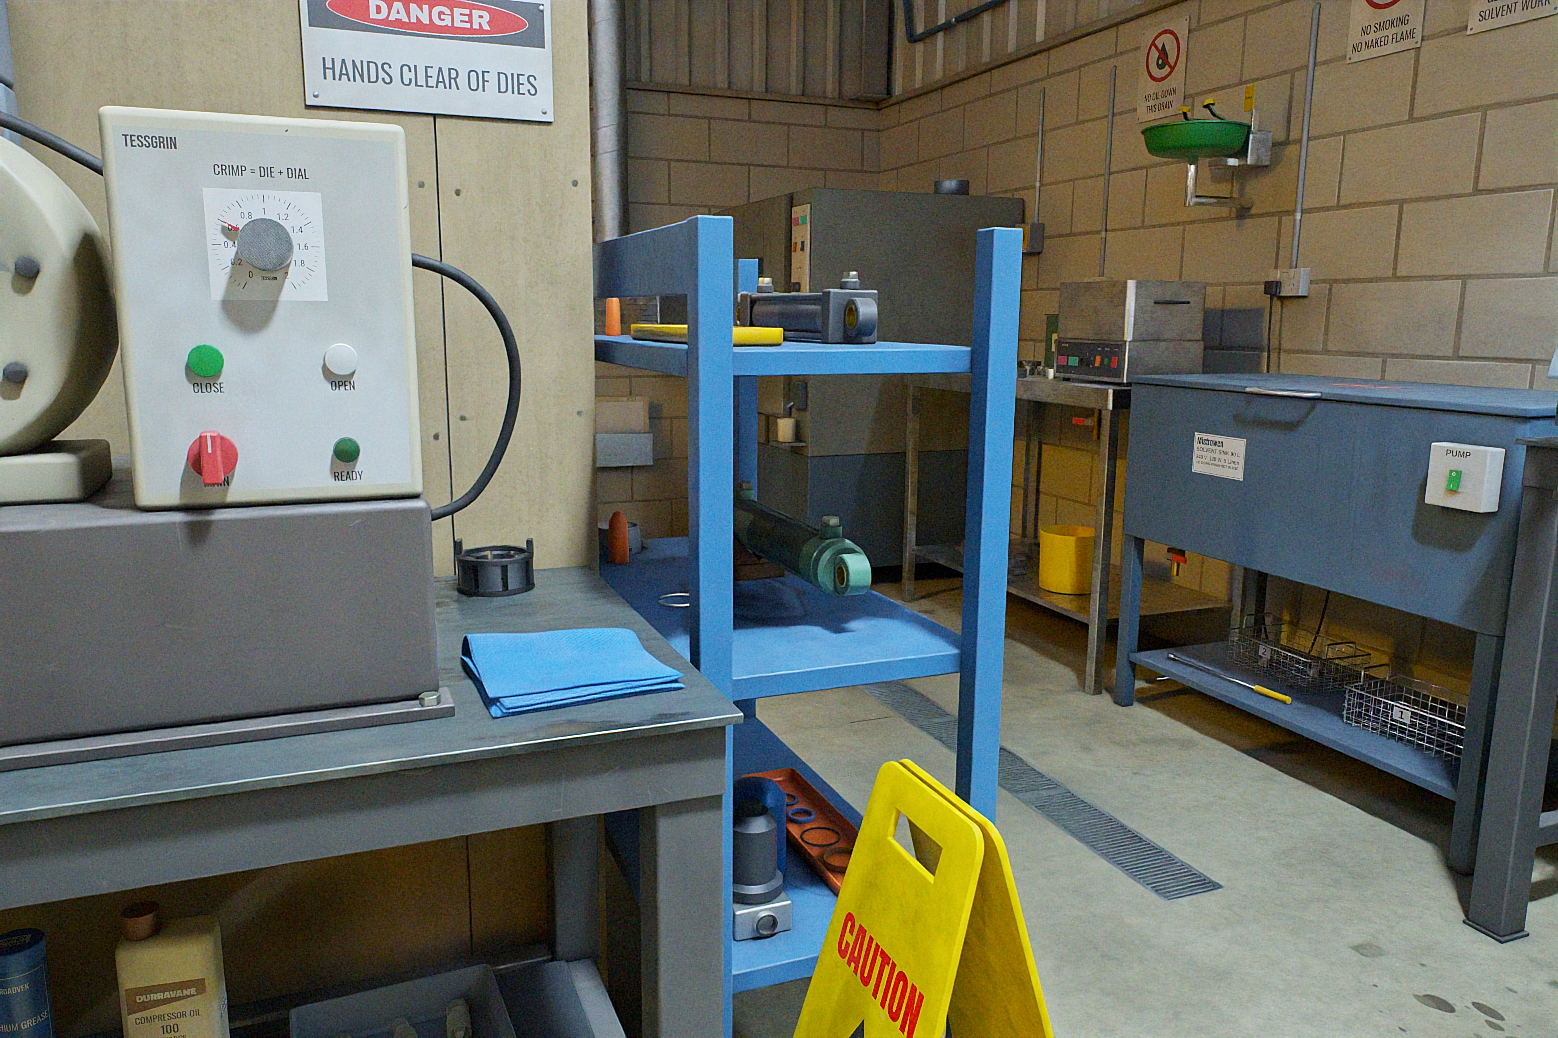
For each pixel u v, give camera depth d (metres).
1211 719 3.081
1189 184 3.267
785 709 3.135
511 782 0.930
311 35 1.334
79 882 0.820
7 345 0.886
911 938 1.127
